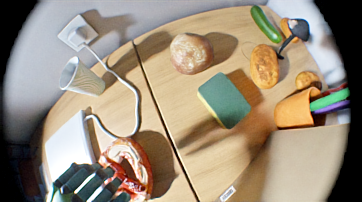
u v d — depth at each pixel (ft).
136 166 0.616
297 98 0.409
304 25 0.273
